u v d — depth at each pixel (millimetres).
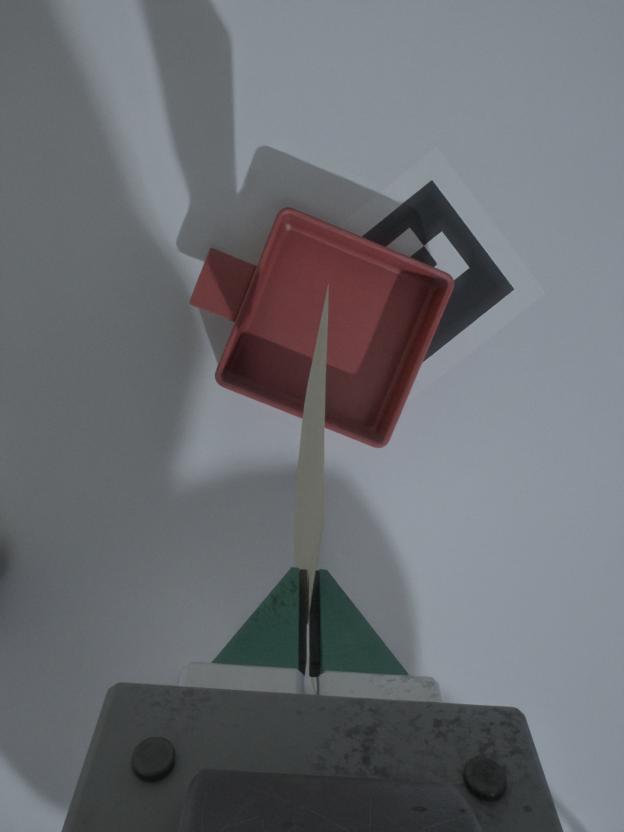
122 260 343
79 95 334
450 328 351
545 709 376
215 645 367
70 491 356
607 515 364
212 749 94
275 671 124
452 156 341
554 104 340
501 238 346
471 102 339
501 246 347
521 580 367
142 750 91
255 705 101
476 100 339
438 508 362
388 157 341
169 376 350
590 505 364
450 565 365
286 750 95
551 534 365
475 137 341
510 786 92
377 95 337
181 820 71
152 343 348
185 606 364
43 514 357
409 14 333
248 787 76
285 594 151
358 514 361
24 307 345
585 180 344
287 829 70
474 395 355
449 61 336
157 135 337
